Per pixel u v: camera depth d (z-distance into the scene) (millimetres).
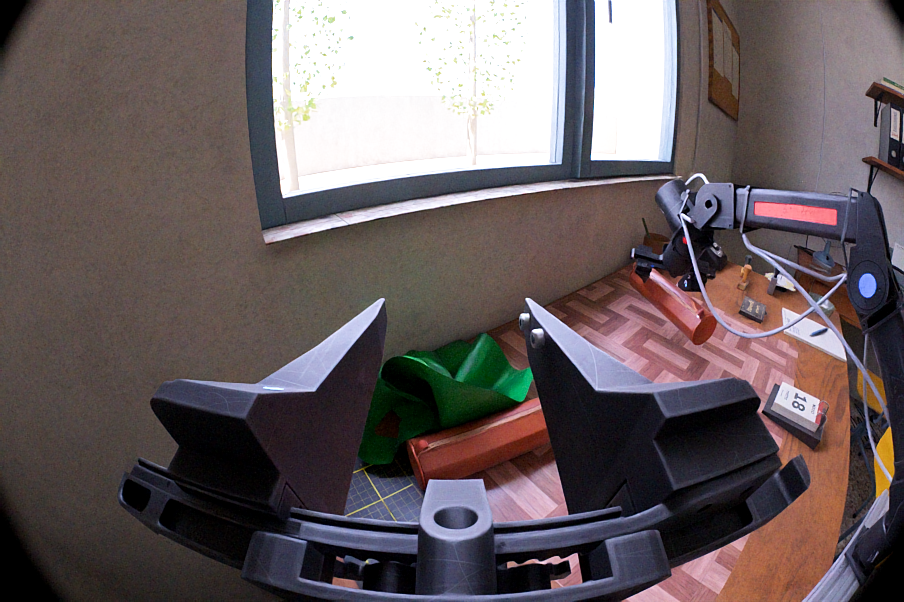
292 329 418
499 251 595
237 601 509
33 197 148
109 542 264
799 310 648
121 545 284
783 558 167
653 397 51
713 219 378
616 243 853
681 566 217
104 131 194
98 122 185
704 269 506
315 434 71
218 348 360
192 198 289
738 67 1233
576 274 778
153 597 335
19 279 151
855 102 728
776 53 1059
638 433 54
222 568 454
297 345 430
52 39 93
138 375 294
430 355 476
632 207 846
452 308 578
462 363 482
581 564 52
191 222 297
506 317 675
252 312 377
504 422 364
